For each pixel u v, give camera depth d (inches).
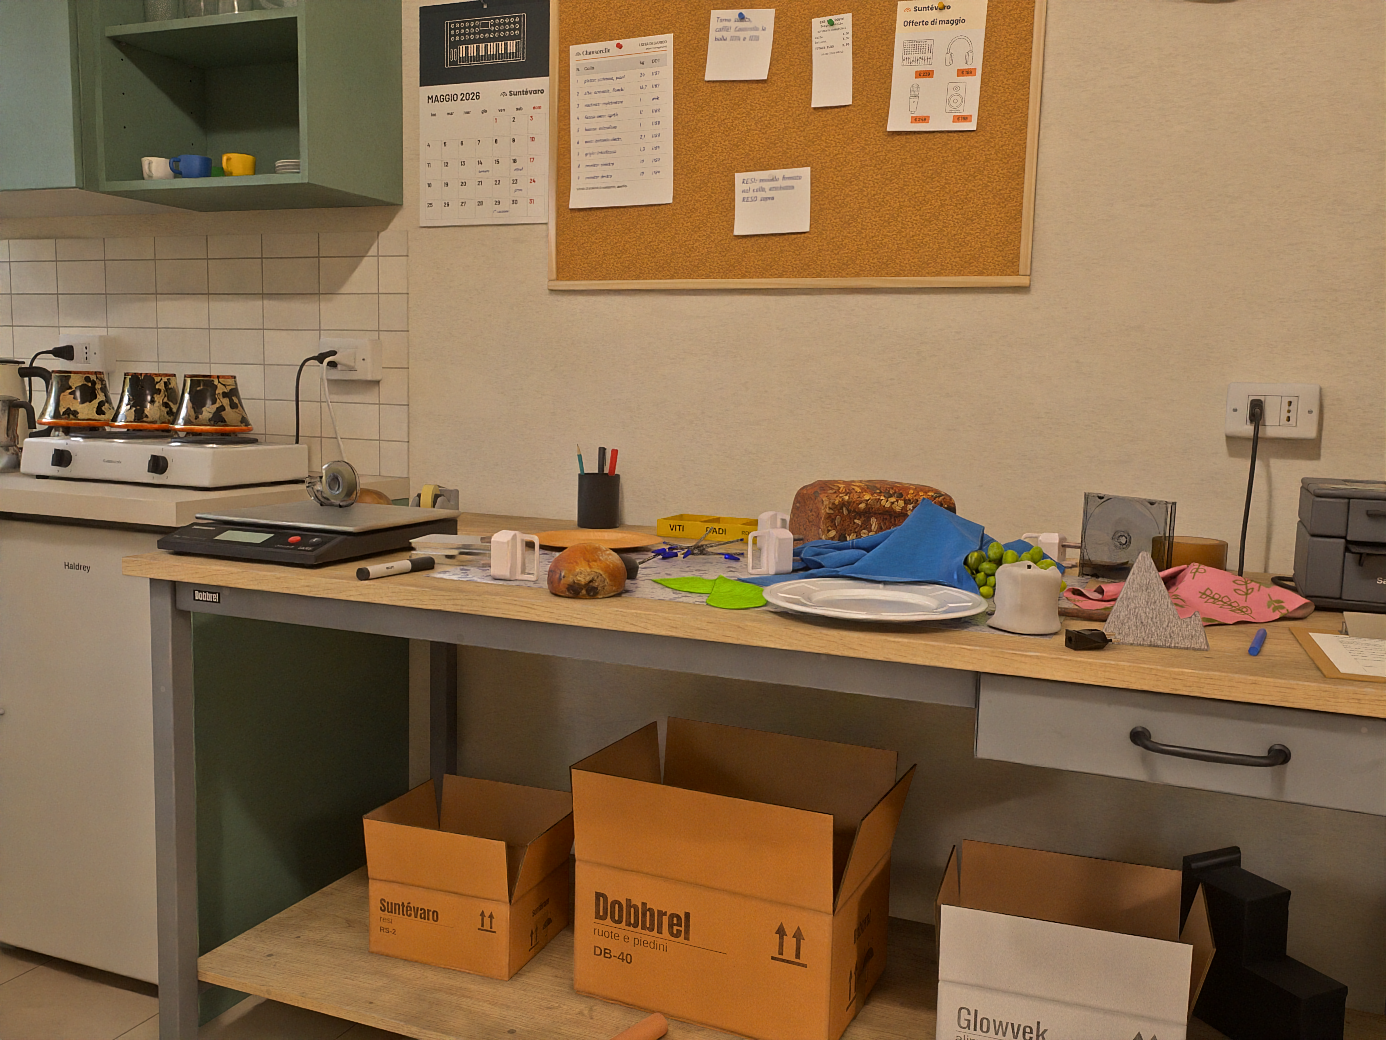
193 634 78.53
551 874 77.34
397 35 94.22
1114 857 79.97
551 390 92.82
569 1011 69.37
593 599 59.29
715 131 85.24
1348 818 74.40
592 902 70.27
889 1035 67.72
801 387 85.11
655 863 68.15
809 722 87.30
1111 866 67.57
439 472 97.48
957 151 79.01
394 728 99.06
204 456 82.99
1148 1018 59.06
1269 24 71.94
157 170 94.38
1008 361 79.50
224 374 104.65
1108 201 76.23
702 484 88.73
